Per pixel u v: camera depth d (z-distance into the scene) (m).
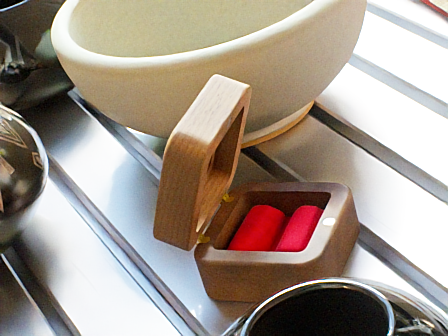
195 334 0.534
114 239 0.618
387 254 0.538
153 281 0.569
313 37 0.575
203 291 0.540
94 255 0.588
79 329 0.539
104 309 0.548
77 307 0.554
